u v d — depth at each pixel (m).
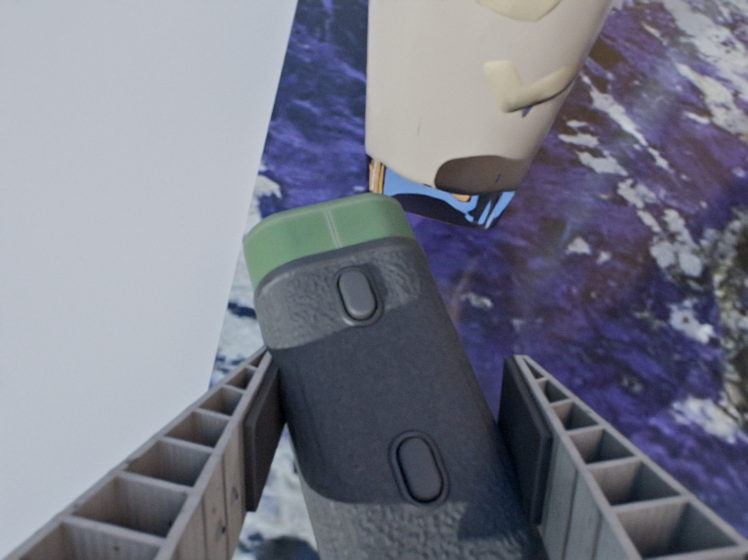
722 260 0.215
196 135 0.228
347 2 0.272
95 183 0.214
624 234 0.218
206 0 0.268
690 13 0.286
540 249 0.212
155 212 0.210
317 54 0.254
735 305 0.206
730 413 0.186
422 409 0.108
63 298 0.191
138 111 0.232
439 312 0.121
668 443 0.180
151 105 0.234
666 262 0.213
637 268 0.211
